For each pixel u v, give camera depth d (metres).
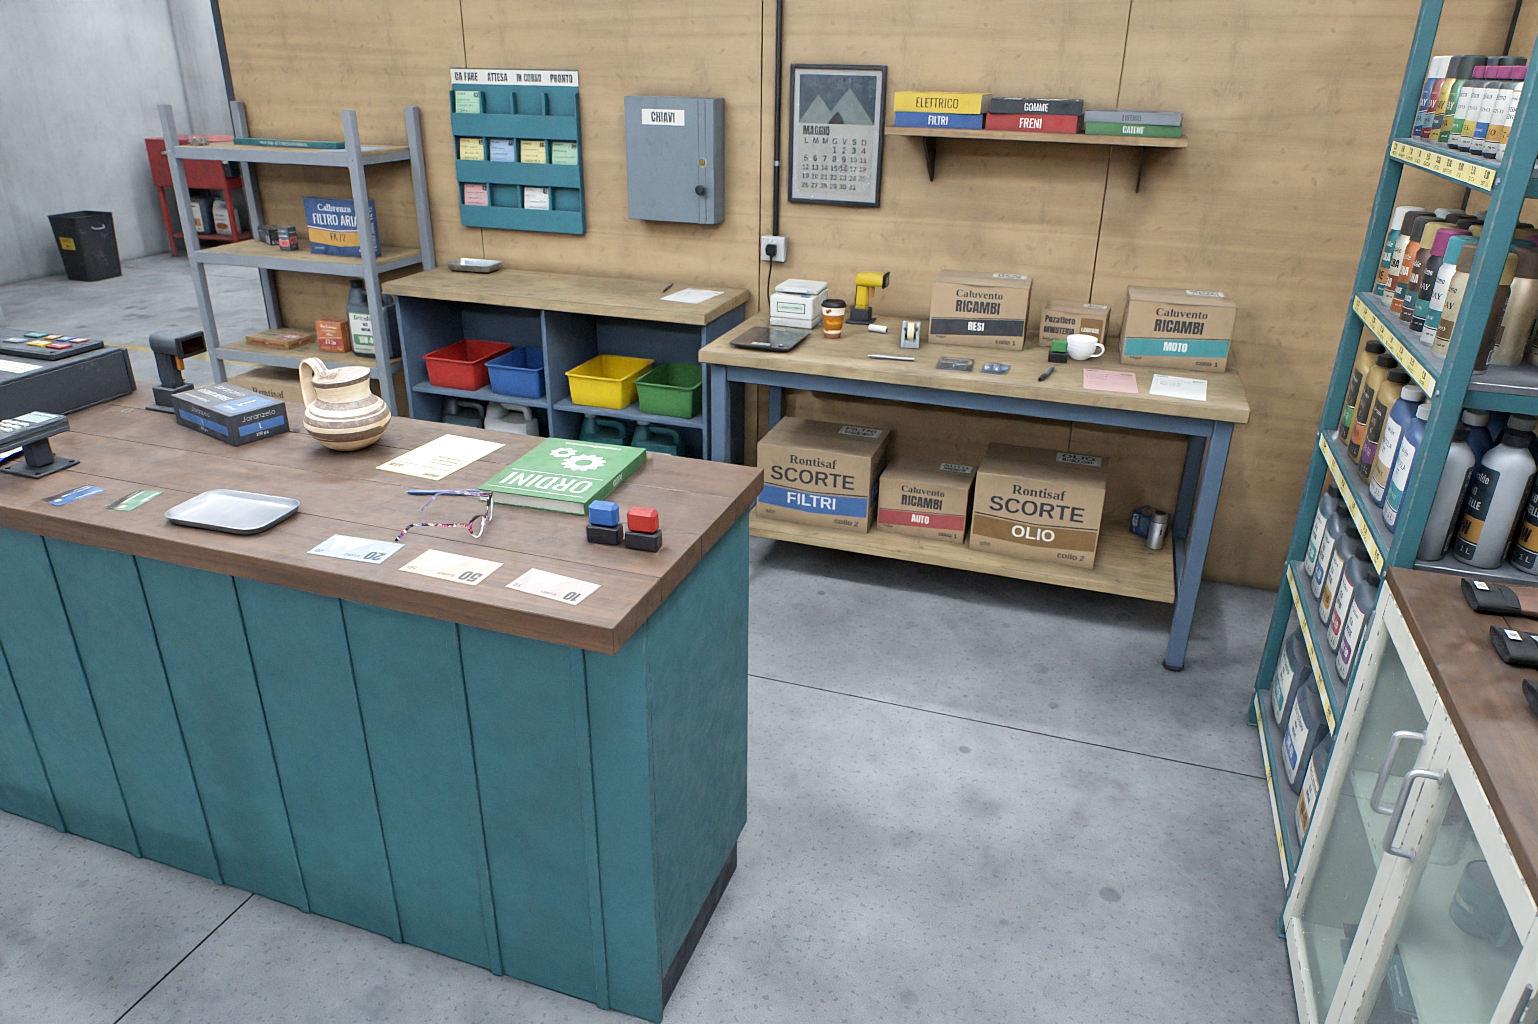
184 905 2.158
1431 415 1.686
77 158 8.208
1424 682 1.492
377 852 1.980
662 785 1.737
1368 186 3.004
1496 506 1.741
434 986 1.985
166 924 2.109
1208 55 3.007
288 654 1.848
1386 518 1.937
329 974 2.004
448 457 1.999
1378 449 2.102
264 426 2.075
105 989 1.957
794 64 3.379
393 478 1.899
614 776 1.700
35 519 1.738
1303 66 2.941
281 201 4.278
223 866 2.187
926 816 2.464
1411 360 1.838
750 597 3.451
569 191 3.833
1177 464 3.500
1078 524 3.208
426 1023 1.908
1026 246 3.385
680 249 3.784
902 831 2.414
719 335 3.568
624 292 3.662
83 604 1.991
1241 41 2.967
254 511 1.745
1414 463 1.853
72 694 2.123
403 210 4.103
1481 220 2.022
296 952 2.052
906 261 3.532
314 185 4.194
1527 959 1.064
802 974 2.029
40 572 1.997
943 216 3.434
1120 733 2.783
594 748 1.690
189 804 2.138
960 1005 1.968
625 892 1.802
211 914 2.137
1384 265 2.236
